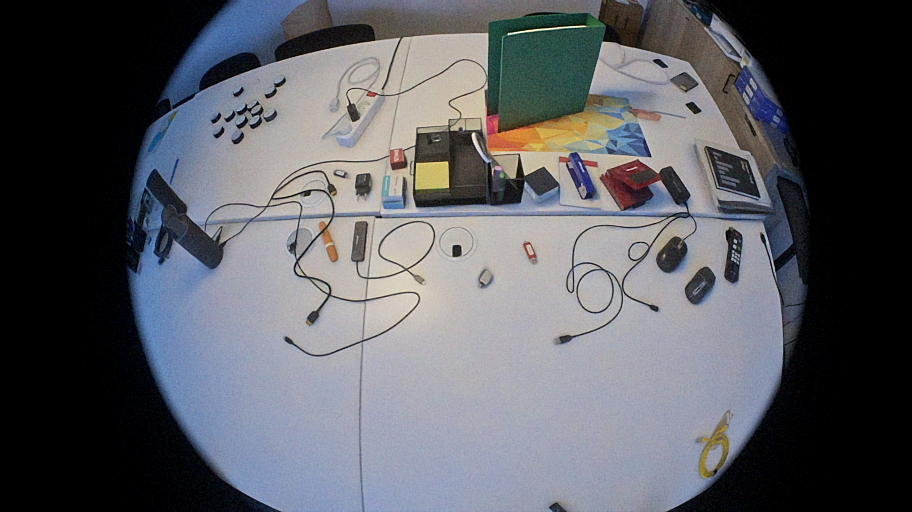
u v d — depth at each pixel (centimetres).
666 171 85.0
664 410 63.3
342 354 72.0
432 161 86.2
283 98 107.8
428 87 103.7
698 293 72.3
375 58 112.7
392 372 69.8
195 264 81.9
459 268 79.6
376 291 77.6
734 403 60.8
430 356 71.3
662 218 84.1
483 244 82.0
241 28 188.8
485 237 82.7
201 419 61.6
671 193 84.3
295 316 75.7
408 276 79.0
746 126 101.8
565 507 55.4
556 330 73.0
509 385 68.3
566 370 69.1
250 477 56.2
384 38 228.1
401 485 58.9
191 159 99.3
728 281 75.6
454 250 94.4
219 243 84.7
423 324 74.3
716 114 101.4
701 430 59.5
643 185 75.7
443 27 221.0
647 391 65.8
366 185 85.8
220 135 102.3
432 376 69.5
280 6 181.9
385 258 80.7
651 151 91.7
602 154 90.9
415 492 58.3
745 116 101.3
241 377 68.5
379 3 198.0
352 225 85.7
